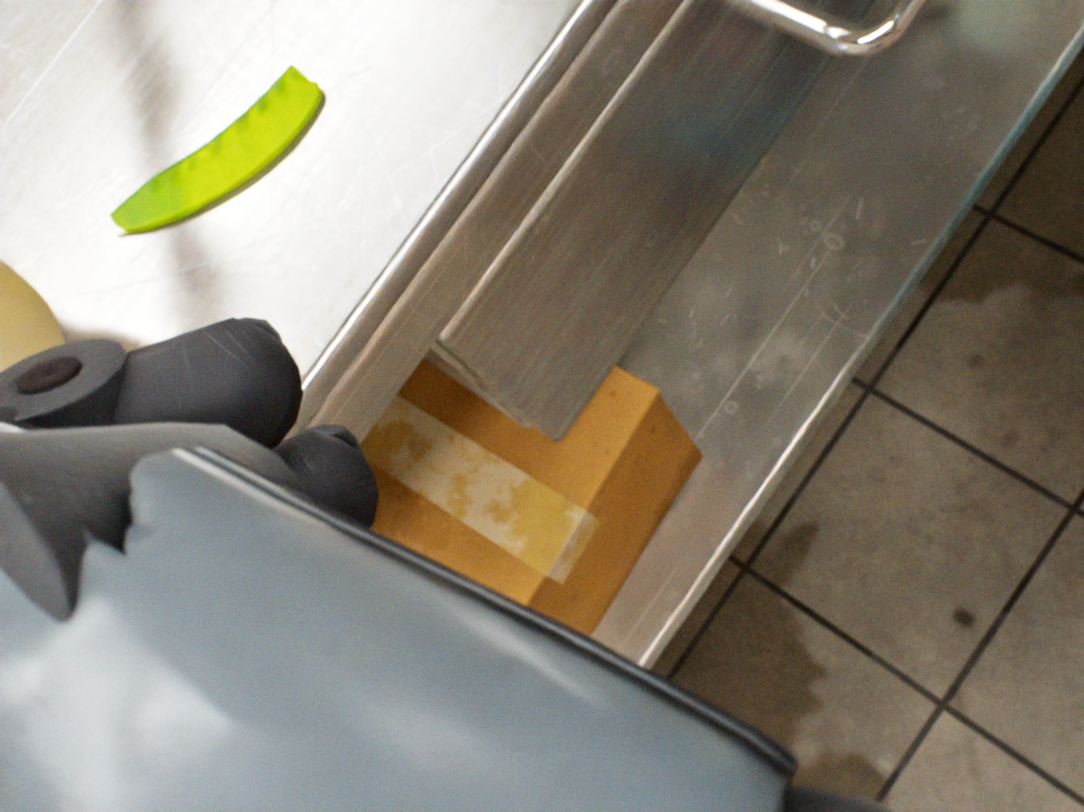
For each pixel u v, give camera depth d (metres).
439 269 0.322
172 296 0.326
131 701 0.052
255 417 0.120
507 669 0.053
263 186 0.327
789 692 1.031
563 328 0.404
